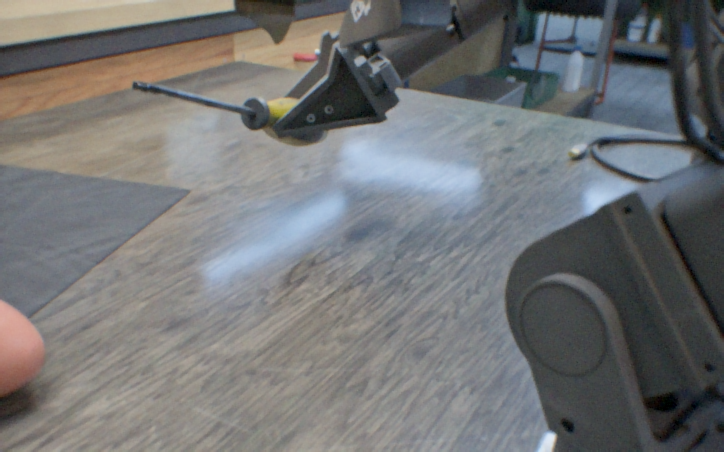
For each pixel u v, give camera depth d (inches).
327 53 22.31
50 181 24.44
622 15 147.21
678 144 31.03
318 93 18.96
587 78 183.49
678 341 7.74
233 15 46.63
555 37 211.75
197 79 38.68
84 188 23.97
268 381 14.86
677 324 7.73
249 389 14.60
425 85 126.41
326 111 19.47
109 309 17.19
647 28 215.90
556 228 22.46
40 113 31.85
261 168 26.43
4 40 32.85
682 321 7.67
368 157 27.98
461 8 19.44
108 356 15.46
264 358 15.60
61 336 16.08
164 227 21.49
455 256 20.42
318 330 16.68
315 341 16.26
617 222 7.85
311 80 22.47
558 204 24.27
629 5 146.32
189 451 12.92
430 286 18.78
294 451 13.02
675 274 7.56
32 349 13.36
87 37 37.53
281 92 36.76
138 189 24.06
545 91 132.05
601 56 142.38
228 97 35.49
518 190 25.33
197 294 17.98
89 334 16.20
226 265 19.43
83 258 19.42
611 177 26.90
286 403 14.24
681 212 7.50
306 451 13.03
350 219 22.51
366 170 26.63
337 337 16.44
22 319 13.60
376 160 27.70
